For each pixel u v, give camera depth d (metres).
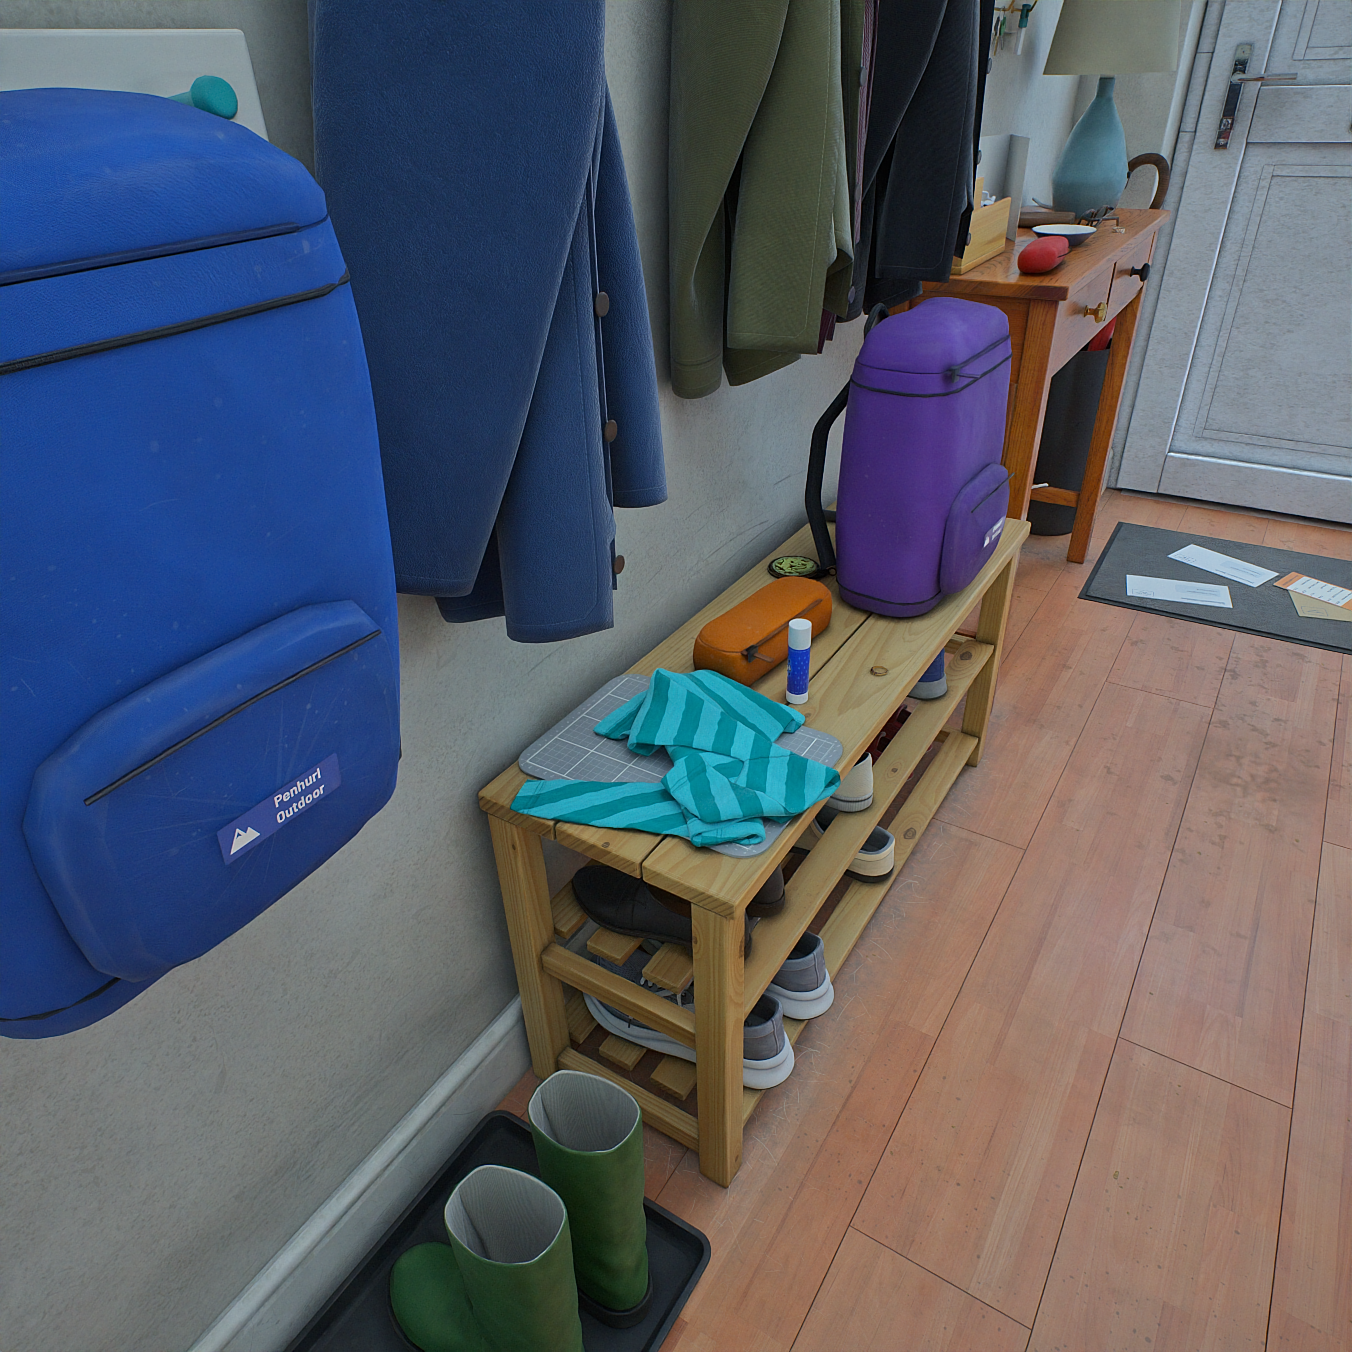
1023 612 2.221
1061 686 1.959
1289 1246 1.037
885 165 1.303
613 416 0.806
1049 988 1.333
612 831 0.937
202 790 0.462
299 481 0.475
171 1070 0.782
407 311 0.642
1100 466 2.278
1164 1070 1.220
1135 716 1.862
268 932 0.831
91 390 0.376
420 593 0.733
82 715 0.422
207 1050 0.809
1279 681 1.945
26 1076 0.676
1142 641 2.094
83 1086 0.717
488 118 0.598
